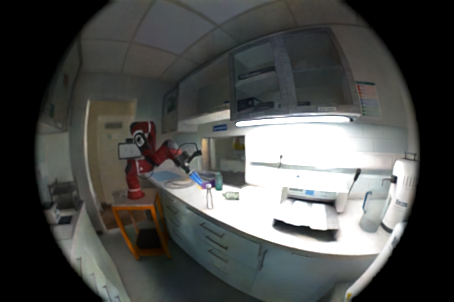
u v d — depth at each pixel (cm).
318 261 29.1
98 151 173.6
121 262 67.2
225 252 64.2
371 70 33.0
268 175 103.4
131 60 98.7
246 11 56.3
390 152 33.4
